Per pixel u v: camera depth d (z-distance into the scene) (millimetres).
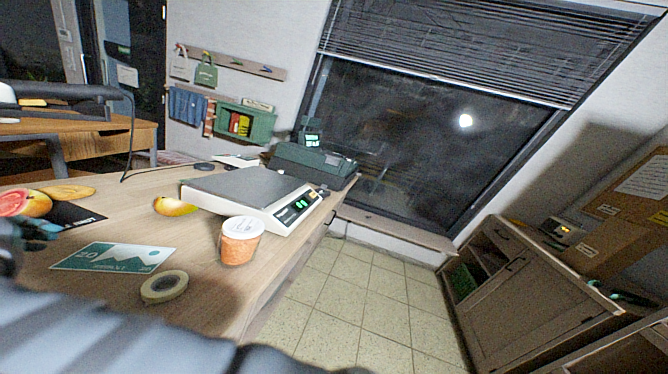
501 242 1255
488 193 1500
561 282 842
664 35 978
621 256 762
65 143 737
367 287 1400
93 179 534
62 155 741
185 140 1928
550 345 768
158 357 95
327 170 925
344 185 938
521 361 828
